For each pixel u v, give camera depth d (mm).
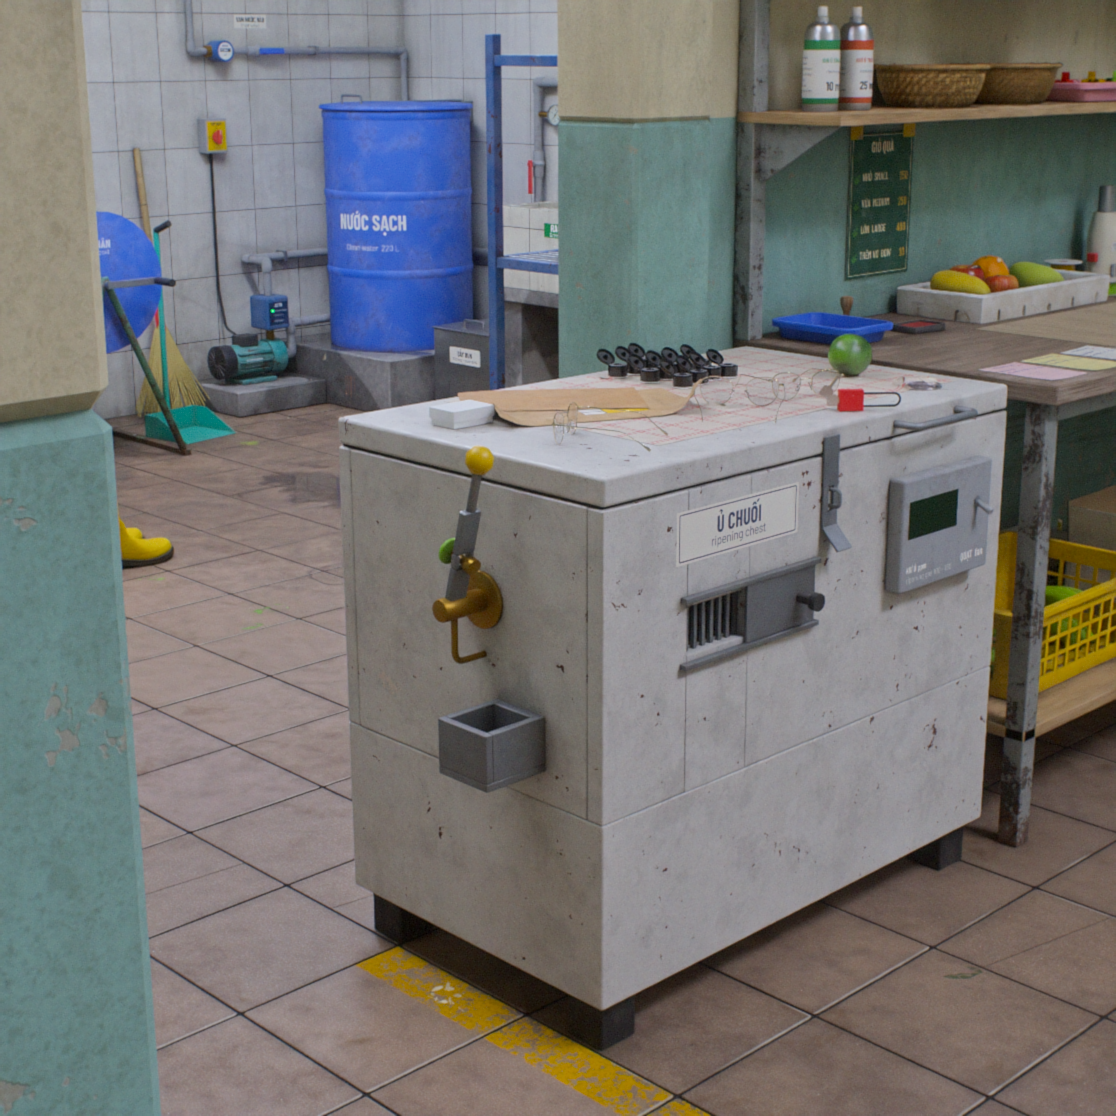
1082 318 3666
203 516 5495
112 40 6652
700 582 2487
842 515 2690
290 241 7374
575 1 3122
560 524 2386
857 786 2858
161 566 4968
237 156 7121
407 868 2788
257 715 3861
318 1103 2444
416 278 7036
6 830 661
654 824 2518
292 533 5302
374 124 6872
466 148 7099
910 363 3161
